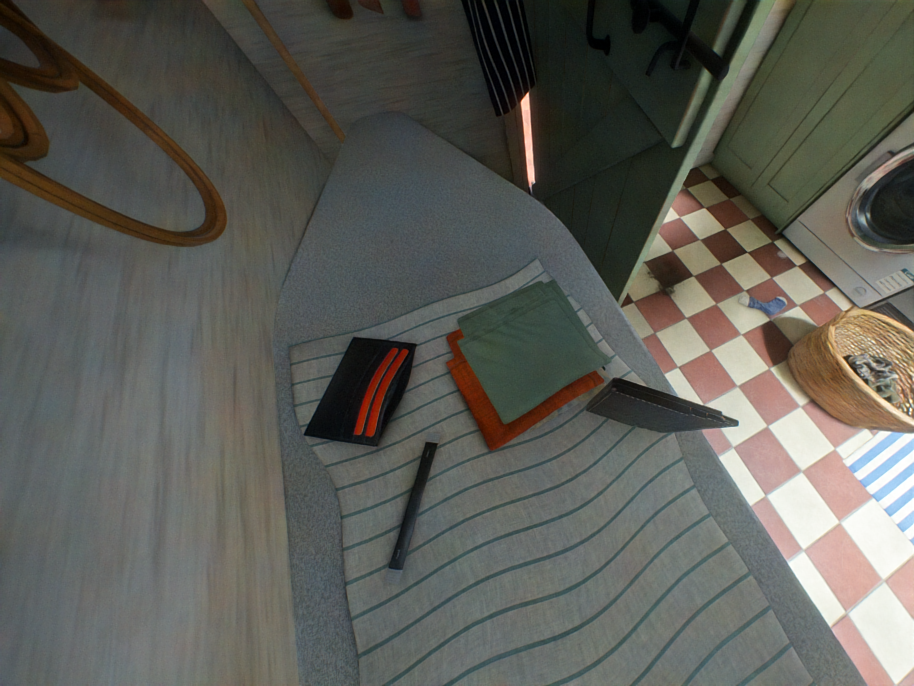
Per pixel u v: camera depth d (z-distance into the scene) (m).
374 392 0.224
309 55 0.676
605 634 0.183
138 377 0.221
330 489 0.214
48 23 0.268
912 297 1.138
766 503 0.987
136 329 0.233
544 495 0.215
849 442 1.079
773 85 1.266
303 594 0.188
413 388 0.247
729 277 1.390
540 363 0.246
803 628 0.187
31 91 0.233
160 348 0.243
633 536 0.206
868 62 0.987
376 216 0.330
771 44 1.220
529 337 0.255
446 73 0.817
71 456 0.175
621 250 0.586
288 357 0.256
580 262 0.309
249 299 0.355
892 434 1.090
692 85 0.279
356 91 0.766
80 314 0.205
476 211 0.337
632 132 0.402
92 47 0.299
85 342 0.201
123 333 0.224
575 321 0.272
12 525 0.148
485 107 0.938
